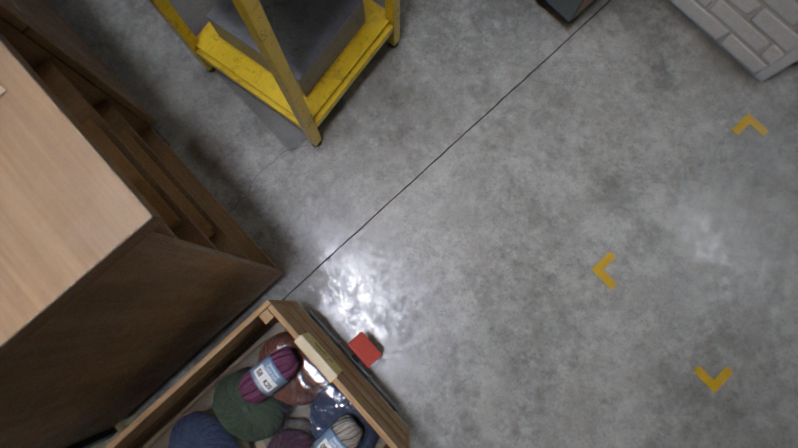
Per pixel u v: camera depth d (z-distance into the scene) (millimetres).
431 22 1557
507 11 1563
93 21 1558
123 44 1545
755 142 1491
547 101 1513
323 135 1496
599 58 1536
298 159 1484
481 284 1422
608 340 1396
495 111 1508
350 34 1355
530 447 1349
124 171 926
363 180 1473
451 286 1421
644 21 1557
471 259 1434
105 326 735
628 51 1540
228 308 1200
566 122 1502
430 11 1563
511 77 1526
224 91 1519
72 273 531
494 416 1362
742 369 1382
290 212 1457
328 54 1313
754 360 1386
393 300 1415
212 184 1471
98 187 546
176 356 1190
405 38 1548
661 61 1535
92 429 1141
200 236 941
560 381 1378
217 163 1482
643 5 1566
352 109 1510
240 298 1211
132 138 1147
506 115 1506
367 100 1514
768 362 1386
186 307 951
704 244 1440
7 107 562
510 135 1496
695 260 1433
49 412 844
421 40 1547
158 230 761
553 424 1359
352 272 1428
